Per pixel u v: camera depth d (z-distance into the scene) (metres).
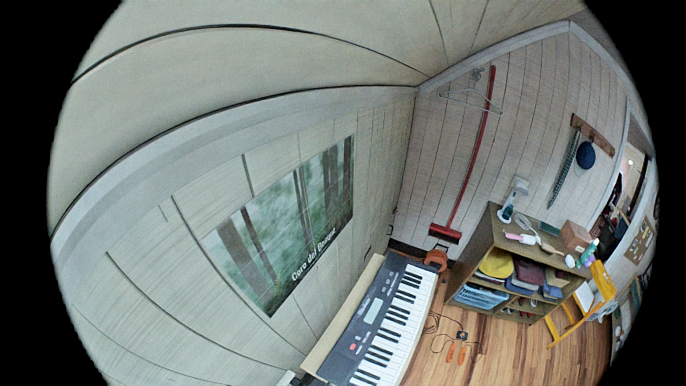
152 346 0.099
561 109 0.545
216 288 0.225
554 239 0.771
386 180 0.952
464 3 0.161
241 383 0.294
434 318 1.207
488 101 0.785
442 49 0.426
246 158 0.228
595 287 0.642
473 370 0.799
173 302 0.151
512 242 0.788
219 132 0.160
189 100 0.114
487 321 1.107
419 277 0.698
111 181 0.061
